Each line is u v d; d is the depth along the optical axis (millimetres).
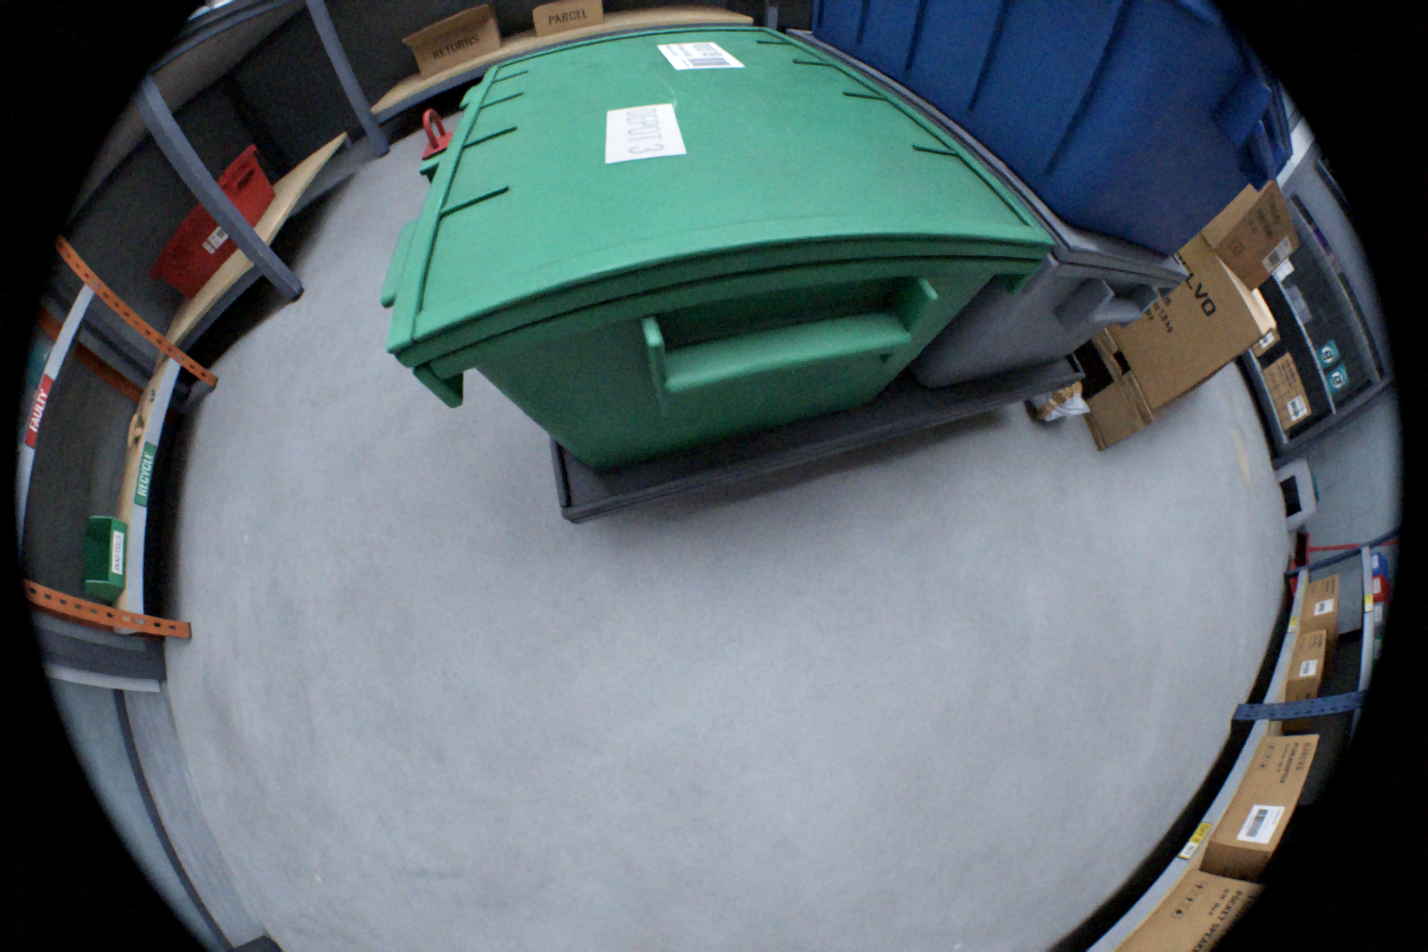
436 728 356
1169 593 403
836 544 439
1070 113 89
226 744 262
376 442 469
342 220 683
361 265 601
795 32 243
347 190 752
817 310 175
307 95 554
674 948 266
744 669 396
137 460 241
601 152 140
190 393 520
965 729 366
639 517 446
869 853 318
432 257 120
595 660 396
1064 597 414
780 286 138
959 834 316
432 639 392
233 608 365
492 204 130
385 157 804
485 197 130
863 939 262
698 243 113
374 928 193
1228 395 590
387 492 447
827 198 130
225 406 498
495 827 319
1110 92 59
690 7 889
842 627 410
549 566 426
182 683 271
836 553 436
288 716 324
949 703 379
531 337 126
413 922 226
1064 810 303
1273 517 444
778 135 147
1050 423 498
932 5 111
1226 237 130
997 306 219
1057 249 144
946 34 123
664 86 171
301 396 497
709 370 160
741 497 454
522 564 426
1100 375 539
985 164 162
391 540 427
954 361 294
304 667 357
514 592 415
